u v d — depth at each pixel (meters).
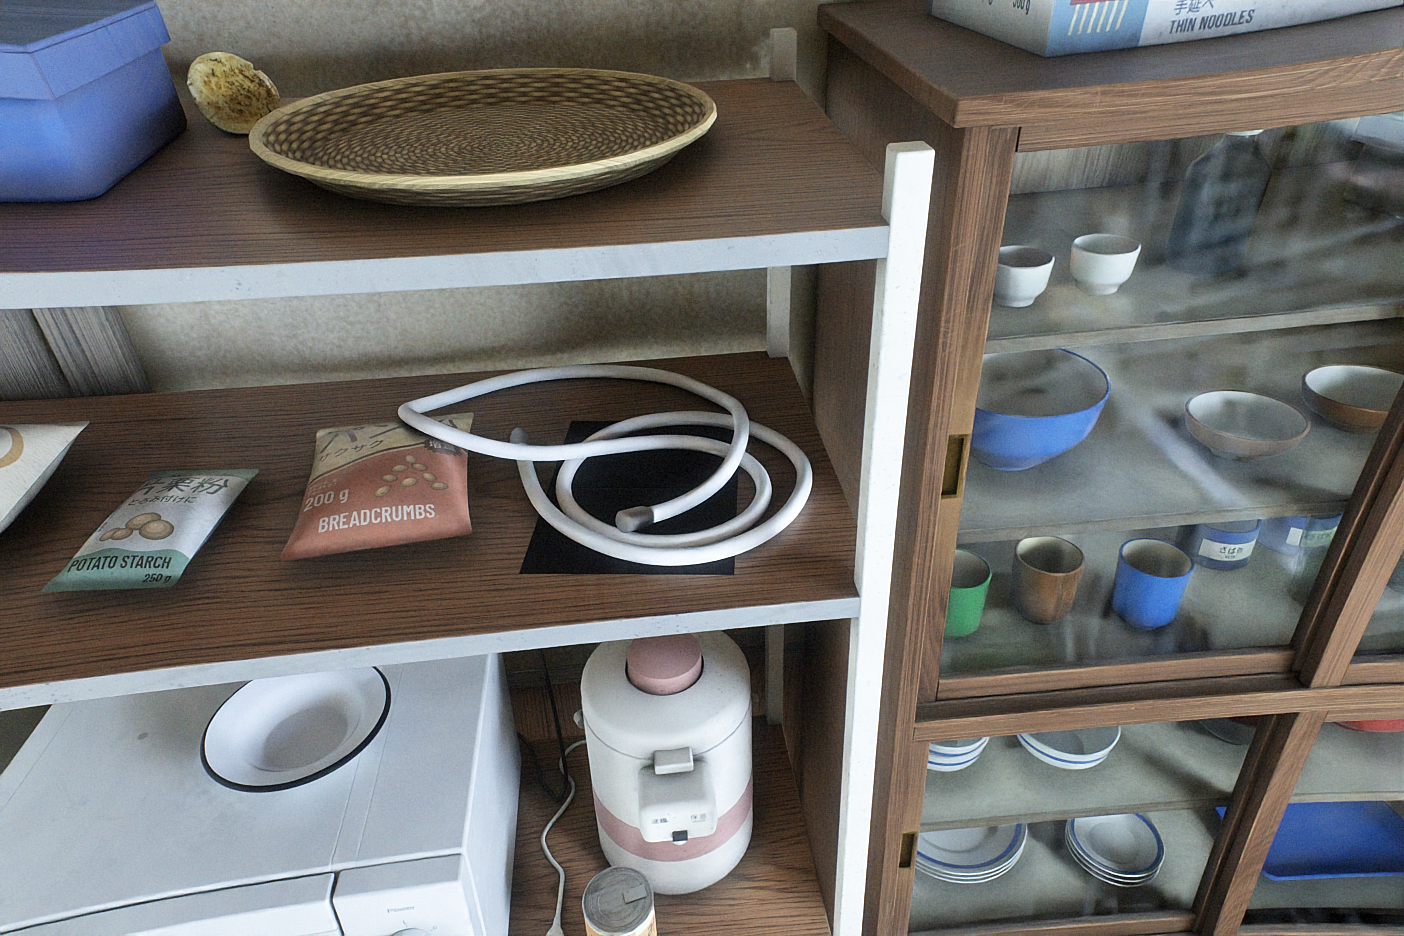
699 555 0.732
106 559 0.732
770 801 1.249
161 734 1.030
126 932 0.853
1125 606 0.995
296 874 0.885
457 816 0.925
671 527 0.782
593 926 0.999
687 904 1.134
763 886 1.150
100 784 0.981
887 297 0.573
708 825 0.978
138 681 0.670
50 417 0.972
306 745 1.004
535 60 0.934
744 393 0.974
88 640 0.695
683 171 0.657
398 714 1.037
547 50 0.930
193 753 1.006
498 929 1.038
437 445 0.819
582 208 0.596
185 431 0.942
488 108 0.813
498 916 1.043
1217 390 0.962
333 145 0.719
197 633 0.696
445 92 0.815
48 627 0.709
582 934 1.109
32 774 0.998
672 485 0.834
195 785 0.972
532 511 0.808
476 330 1.074
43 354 1.010
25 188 0.607
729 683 1.055
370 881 0.875
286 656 0.673
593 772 1.101
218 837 0.920
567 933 1.111
